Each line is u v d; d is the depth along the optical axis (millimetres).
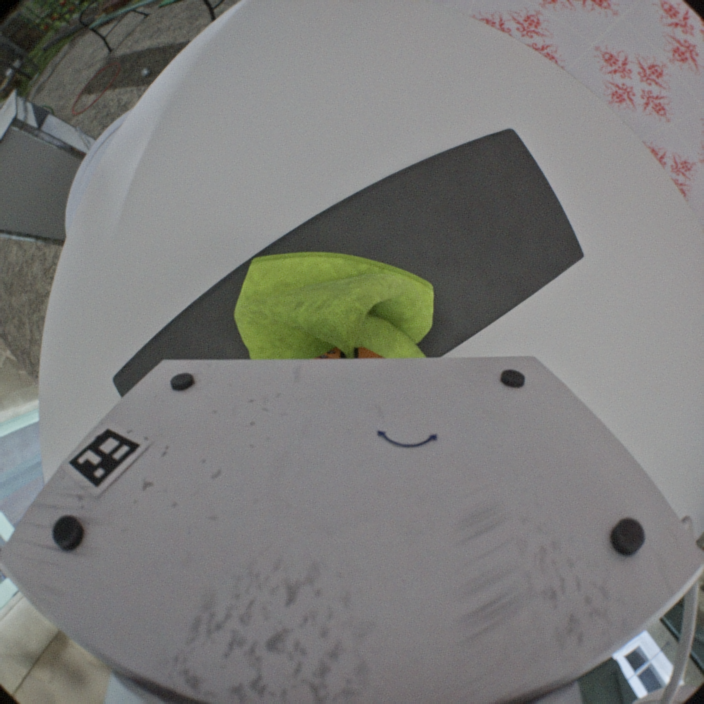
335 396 60
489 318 219
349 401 58
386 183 199
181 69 193
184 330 213
